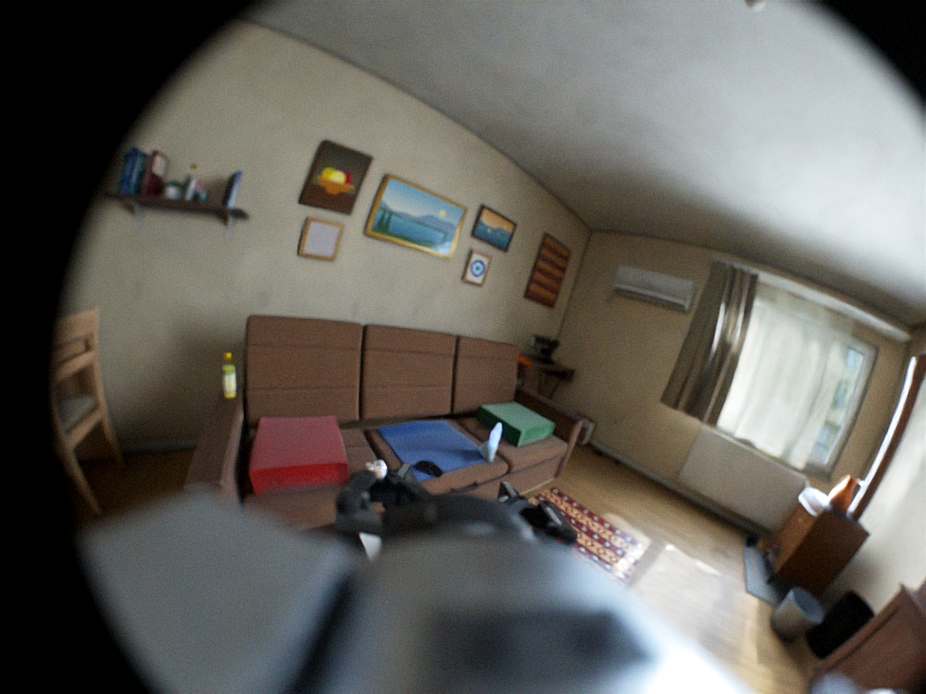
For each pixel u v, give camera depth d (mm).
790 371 1620
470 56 618
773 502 1696
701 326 1971
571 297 3138
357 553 448
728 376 1914
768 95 382
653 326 2548
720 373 1880
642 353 2642
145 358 427
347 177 967
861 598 561
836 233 823
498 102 992
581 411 3123
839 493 1001
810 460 1580
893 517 661
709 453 2129
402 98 874
